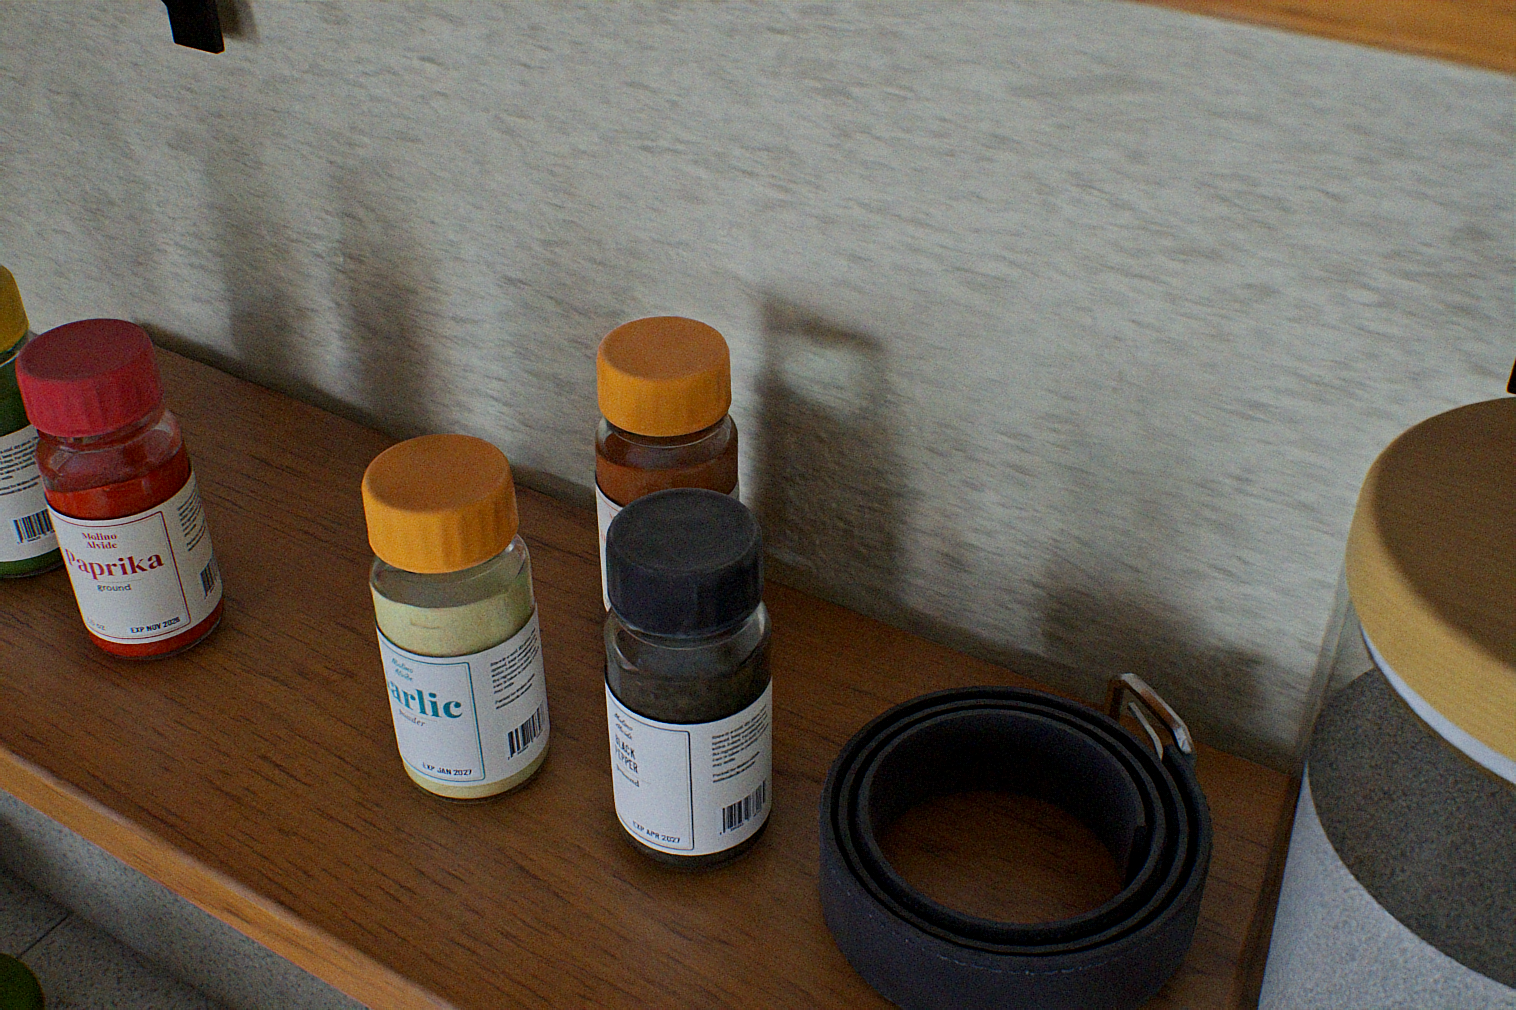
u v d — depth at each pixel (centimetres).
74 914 104.7
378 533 41.3
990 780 45.8
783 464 53.1
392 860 44.5
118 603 49.4
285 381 65.7
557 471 59.4
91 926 103.9
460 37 51.2
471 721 44.0
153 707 49.4
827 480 52.5
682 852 43.3
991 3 41.1
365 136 55.8
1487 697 25.7
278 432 61.8
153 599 49.6
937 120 43.6
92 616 50.1
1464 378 39.4
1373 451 41.7
